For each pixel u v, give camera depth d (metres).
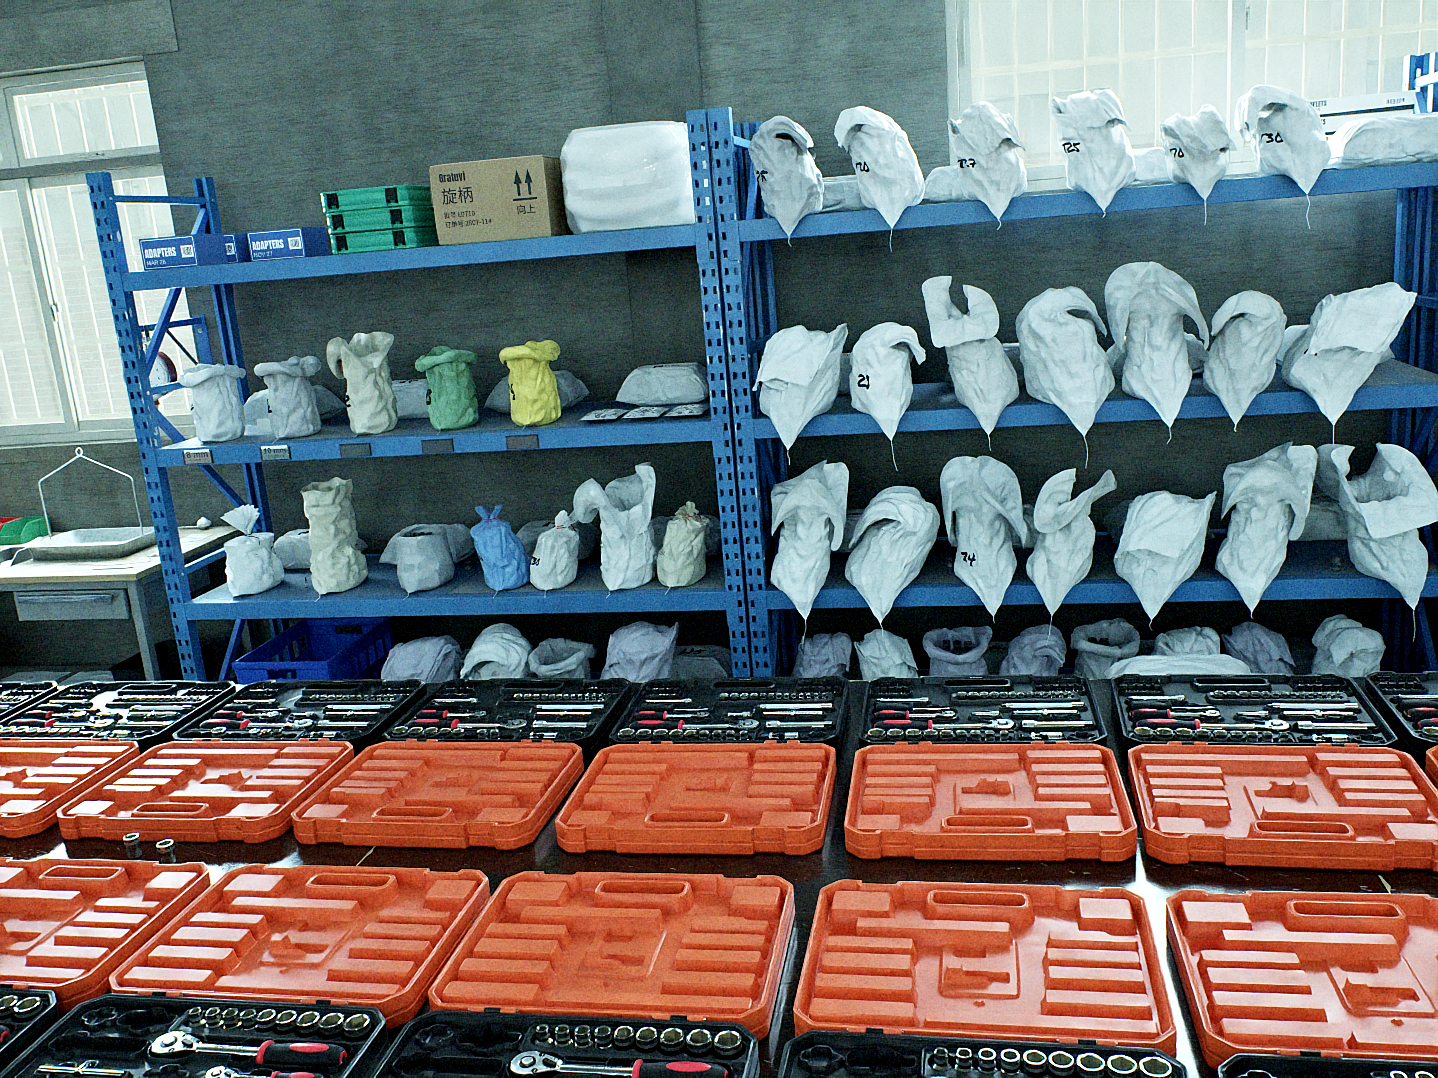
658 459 4.372
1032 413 3.478
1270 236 3.888
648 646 3.895
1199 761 2.065
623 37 4.039
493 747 2.364
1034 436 4.180
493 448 3.816
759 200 4.064
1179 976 1.560
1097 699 2.451
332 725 2.543
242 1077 1.447
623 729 2.367
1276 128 3.161
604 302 4.351
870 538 3.660
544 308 4.399
